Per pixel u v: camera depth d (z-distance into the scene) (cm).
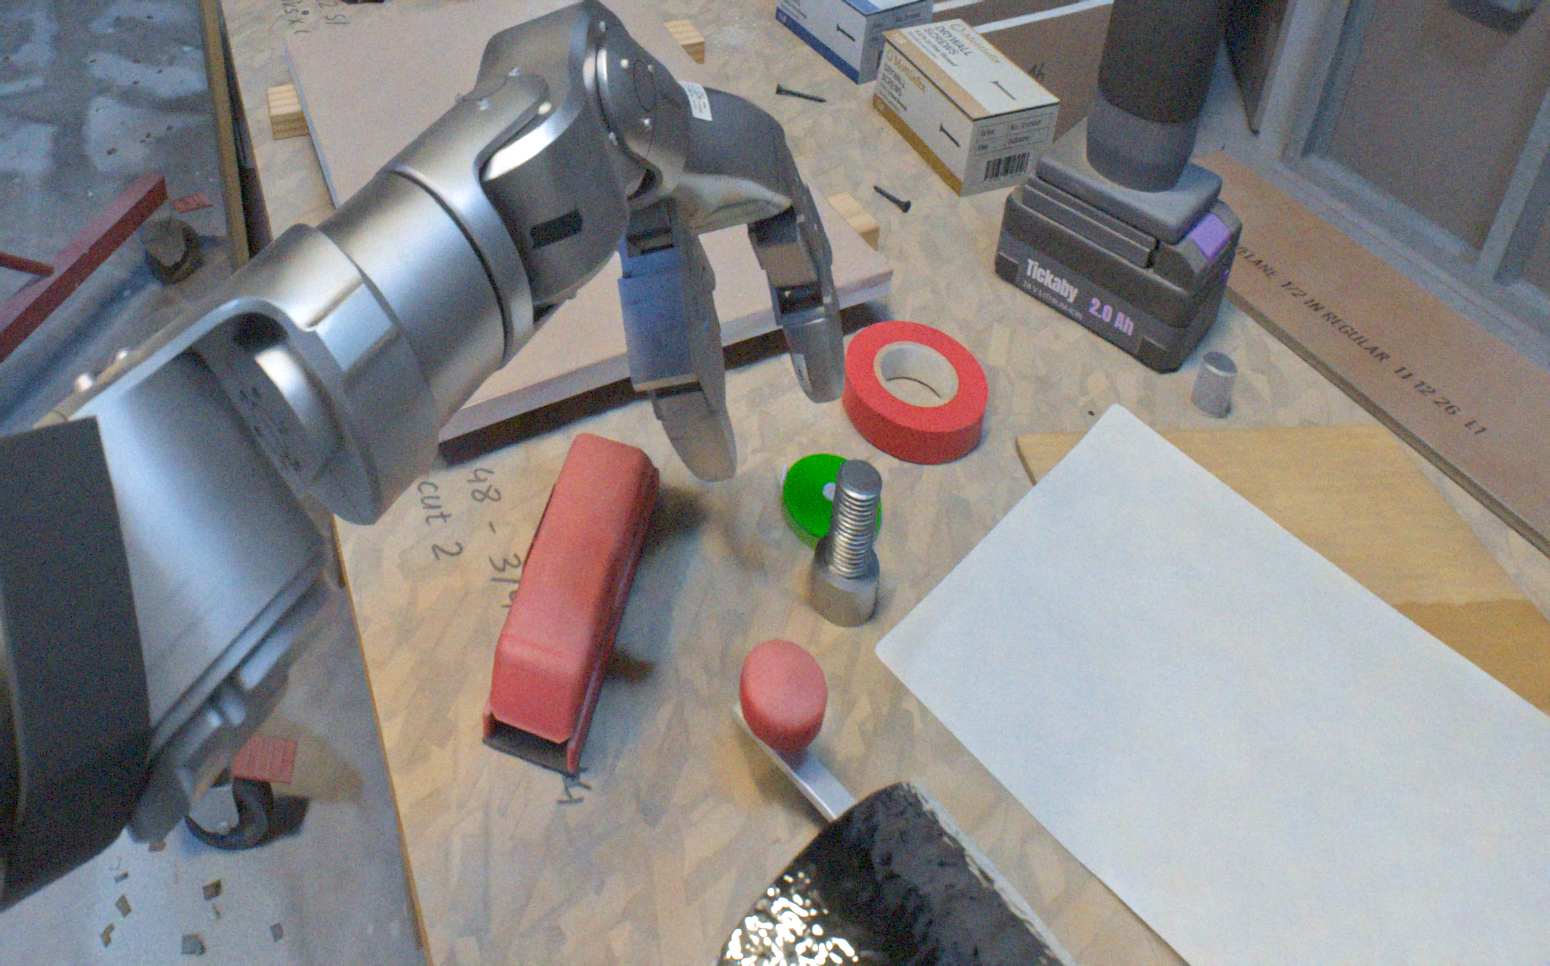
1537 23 199.2
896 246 73.7
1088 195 65.2
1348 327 114.9
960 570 53.4
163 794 22.1
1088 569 53.0
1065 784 45.3
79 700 20.7
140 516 22.7
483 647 50.1
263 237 169.3
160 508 22.9
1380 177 229.4
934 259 72.6
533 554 49.1
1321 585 52.4
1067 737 46.8
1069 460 58.4
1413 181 223.2
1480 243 213.0
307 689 141.8
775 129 44.8
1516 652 49.7
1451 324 115.3
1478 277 205.6
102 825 21.6
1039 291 69.0
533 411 61.7
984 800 44.9
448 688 48.6
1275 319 115.8
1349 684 48.4
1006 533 54.9
